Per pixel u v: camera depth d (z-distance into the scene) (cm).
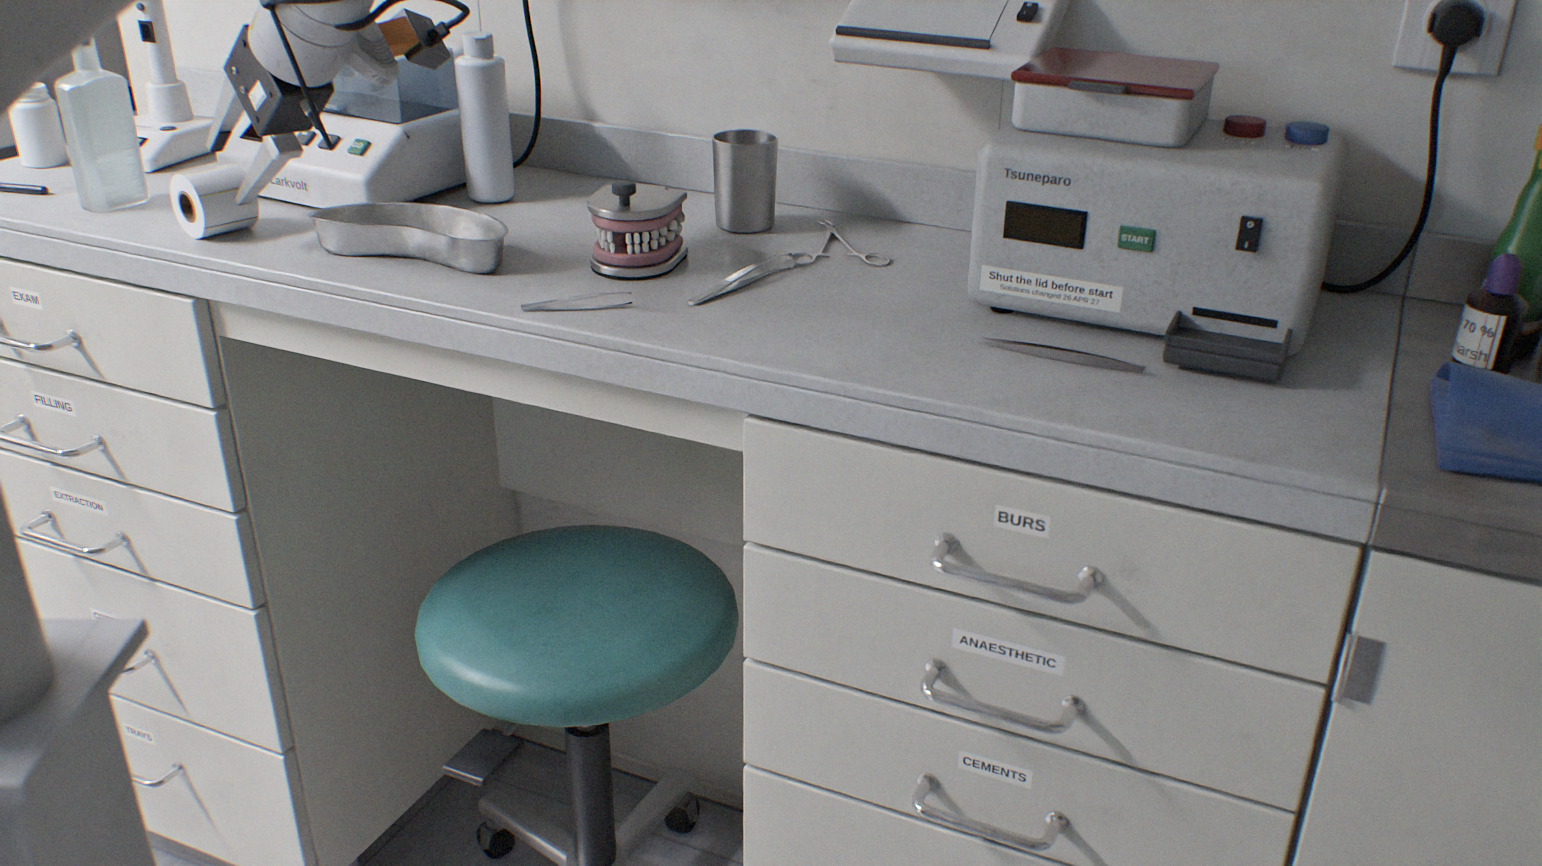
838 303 116.5
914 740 109.6
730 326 111.0
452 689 131.8
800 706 113.1
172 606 143.8
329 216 125.6
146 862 78.4
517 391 113.9
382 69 112.9
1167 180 103.4
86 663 70.2
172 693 150.7
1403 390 102.5
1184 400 99.8
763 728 115.9
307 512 142.3
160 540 139.8
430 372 117.1
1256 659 93.9
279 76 108.6
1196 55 122.3
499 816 170.0
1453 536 84.6
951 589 102.0
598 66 147.9
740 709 179.5
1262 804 99.3
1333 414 98.2
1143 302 108.2
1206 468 89.5
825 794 116.3
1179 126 105.9
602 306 113.9
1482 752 90.0
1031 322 113.5
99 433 136.5
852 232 135.0
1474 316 103.5
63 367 134.5
